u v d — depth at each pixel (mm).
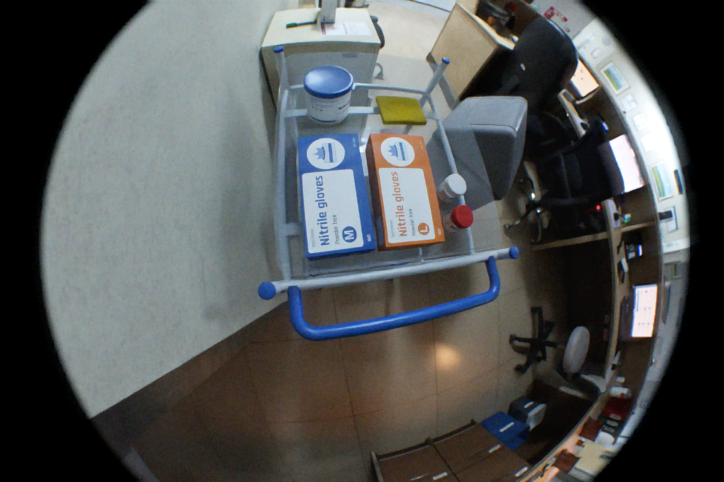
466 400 1177
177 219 225
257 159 624
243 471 804
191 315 232
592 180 654
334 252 328
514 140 465
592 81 607
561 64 445
